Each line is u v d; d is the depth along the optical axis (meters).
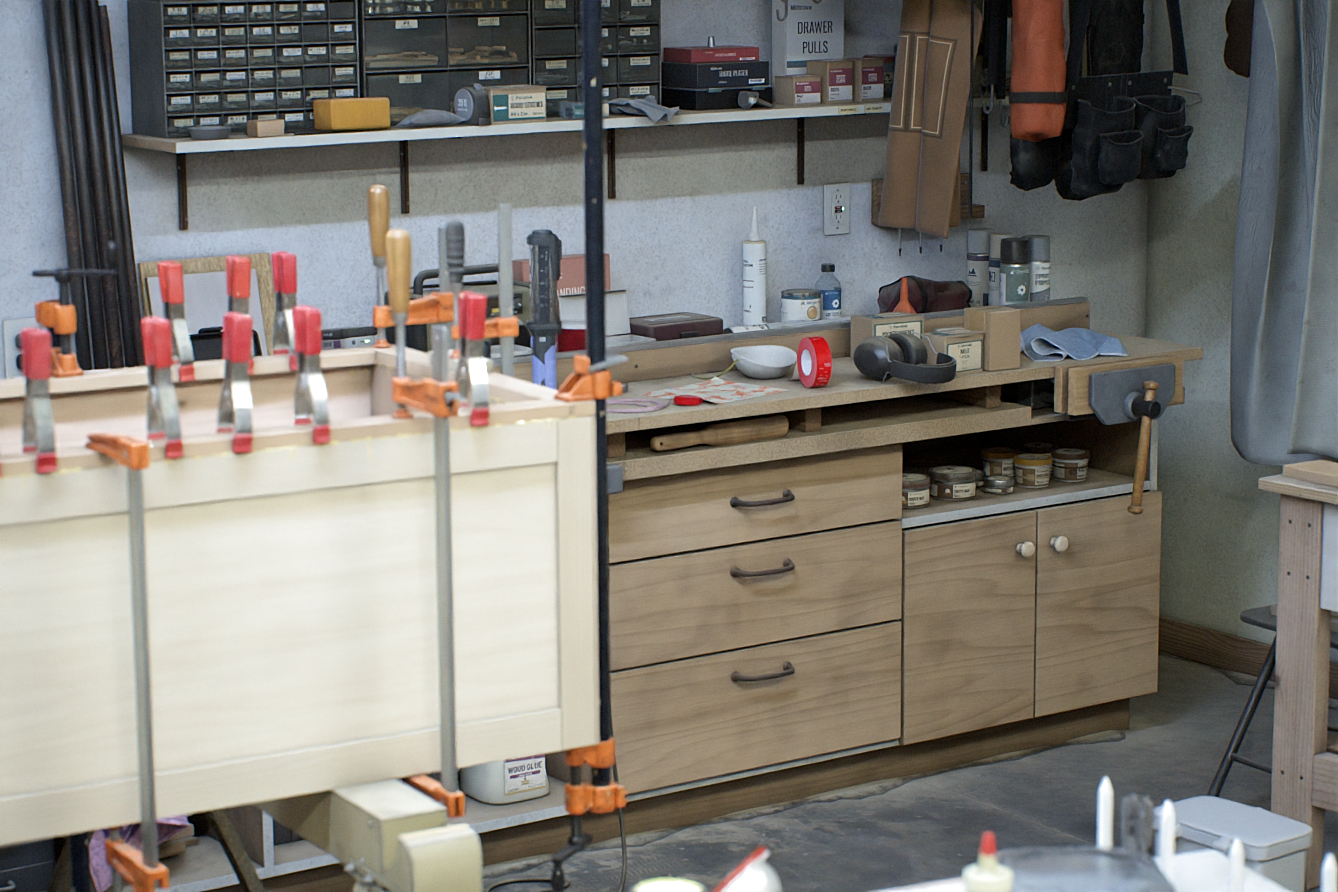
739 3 6.367
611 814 5.800
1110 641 6.380
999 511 6.170
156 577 3.598
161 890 3.525
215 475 3.611
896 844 5.778
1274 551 6.908
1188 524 7.135
